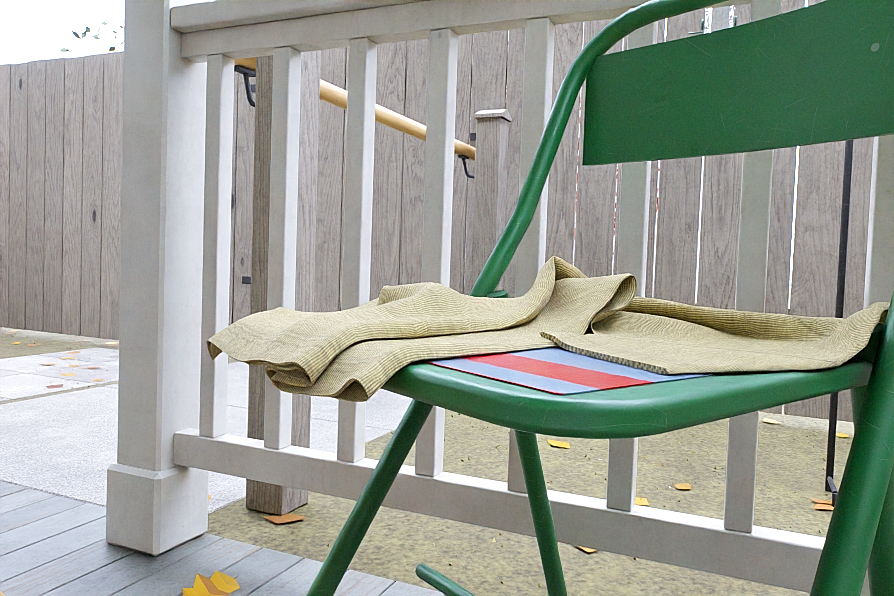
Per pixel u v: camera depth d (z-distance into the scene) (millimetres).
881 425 382
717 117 668
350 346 380
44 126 3720
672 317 512
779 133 620
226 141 1122
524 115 900
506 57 2653
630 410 270
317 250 3024
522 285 907
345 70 2950
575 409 269
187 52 1126
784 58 617
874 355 422
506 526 920
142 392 1143
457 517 949
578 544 881
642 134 726
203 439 1132
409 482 978
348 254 1014
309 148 1347
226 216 1130
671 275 2422
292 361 370
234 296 3218
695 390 300
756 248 791
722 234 2352
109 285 3548
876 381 396
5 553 1127
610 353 380
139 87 1130
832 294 2222
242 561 1128
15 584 1025
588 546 876
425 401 324
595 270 2530
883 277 741
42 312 3762
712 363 354
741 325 490
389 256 2878
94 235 3584
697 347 420
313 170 1363
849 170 1564
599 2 854
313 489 1046
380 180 2887
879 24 548
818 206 2232
